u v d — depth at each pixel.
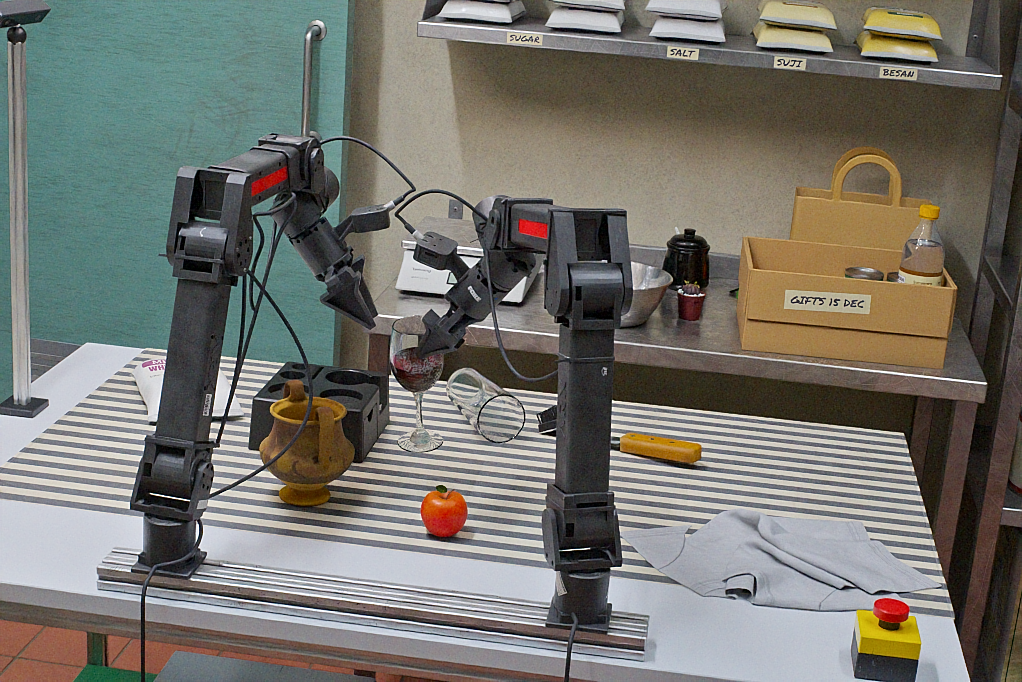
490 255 2.032
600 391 1.766
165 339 3.401
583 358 1.753
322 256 2.095
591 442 1.771
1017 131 3.160
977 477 3.067
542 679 1.824
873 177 3.286
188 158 3.276
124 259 3.371
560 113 3.346
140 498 1.869
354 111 3.411
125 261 3.371
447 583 1.952
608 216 1.764
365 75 3.386
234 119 3.231
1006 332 3.333
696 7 3.008
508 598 1.856
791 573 2.032
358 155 3.437
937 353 2.829
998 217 3.213
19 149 2.284
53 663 3.327
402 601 1.835
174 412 1.841
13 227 2.319
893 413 3.419
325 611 1.832
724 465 2.401
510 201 1.943
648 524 2.167
